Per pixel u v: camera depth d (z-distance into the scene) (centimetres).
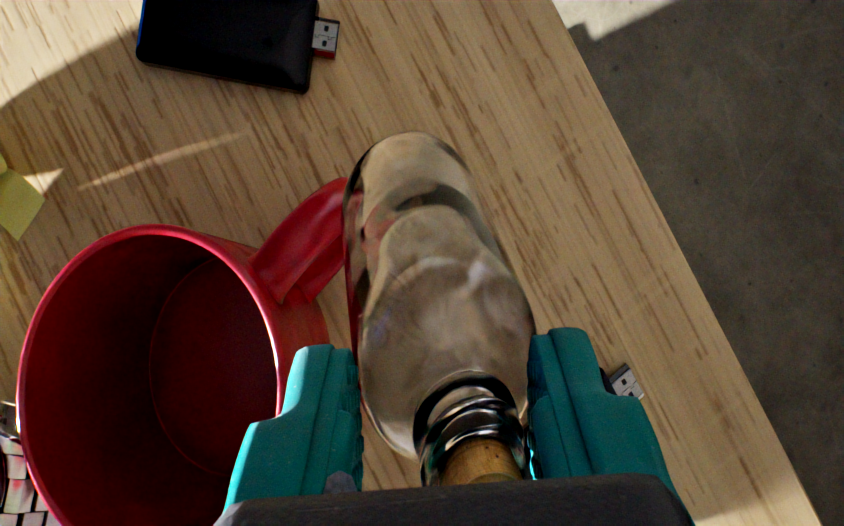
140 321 29.5
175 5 31.0
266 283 23.1
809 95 128.3
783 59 128.6
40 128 31.9
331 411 11.9
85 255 21.9
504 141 31.9
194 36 30.9
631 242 31.7
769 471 31.2
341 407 12.4
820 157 127.7
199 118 31.9
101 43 32.1
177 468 29.5
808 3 129.2
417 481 31.1
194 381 31.0
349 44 32.1
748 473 31.2
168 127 31.9
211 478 30.2
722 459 31.2
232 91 32.0
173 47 30.9
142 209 31.7
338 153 31.9
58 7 32.2
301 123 31.9
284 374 21.8
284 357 21.9
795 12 129.1
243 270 21.9
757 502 31.1
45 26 32.1
